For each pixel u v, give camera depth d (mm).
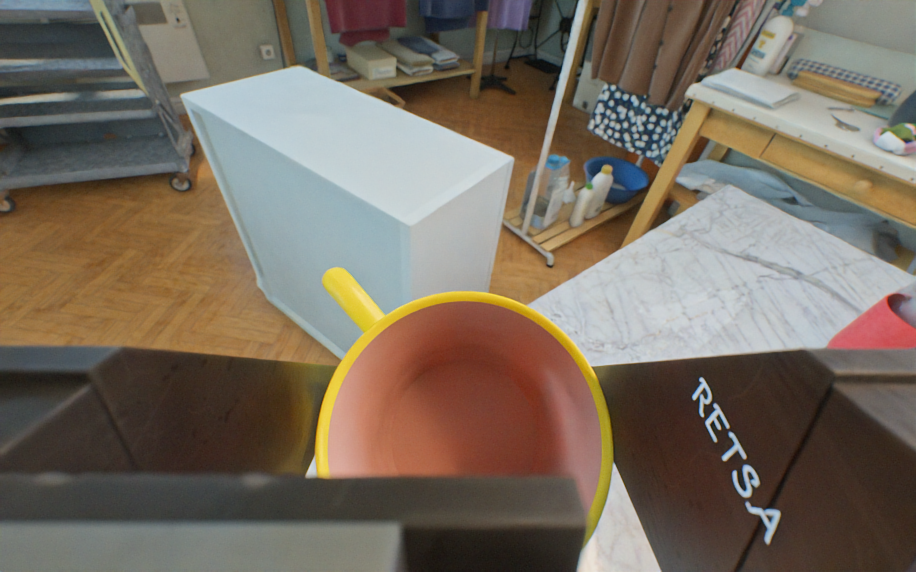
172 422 58
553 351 132
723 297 661
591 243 1917
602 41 1608
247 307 1456
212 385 67
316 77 1101
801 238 809
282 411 93
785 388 52
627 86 1603
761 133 1181
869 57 1371
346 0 2025
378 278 883
